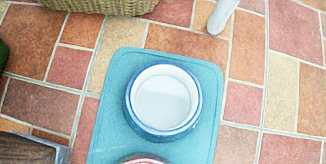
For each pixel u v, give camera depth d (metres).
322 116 0.619
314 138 0.602
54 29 0.646
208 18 0.640
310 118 0.616
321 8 0.729
